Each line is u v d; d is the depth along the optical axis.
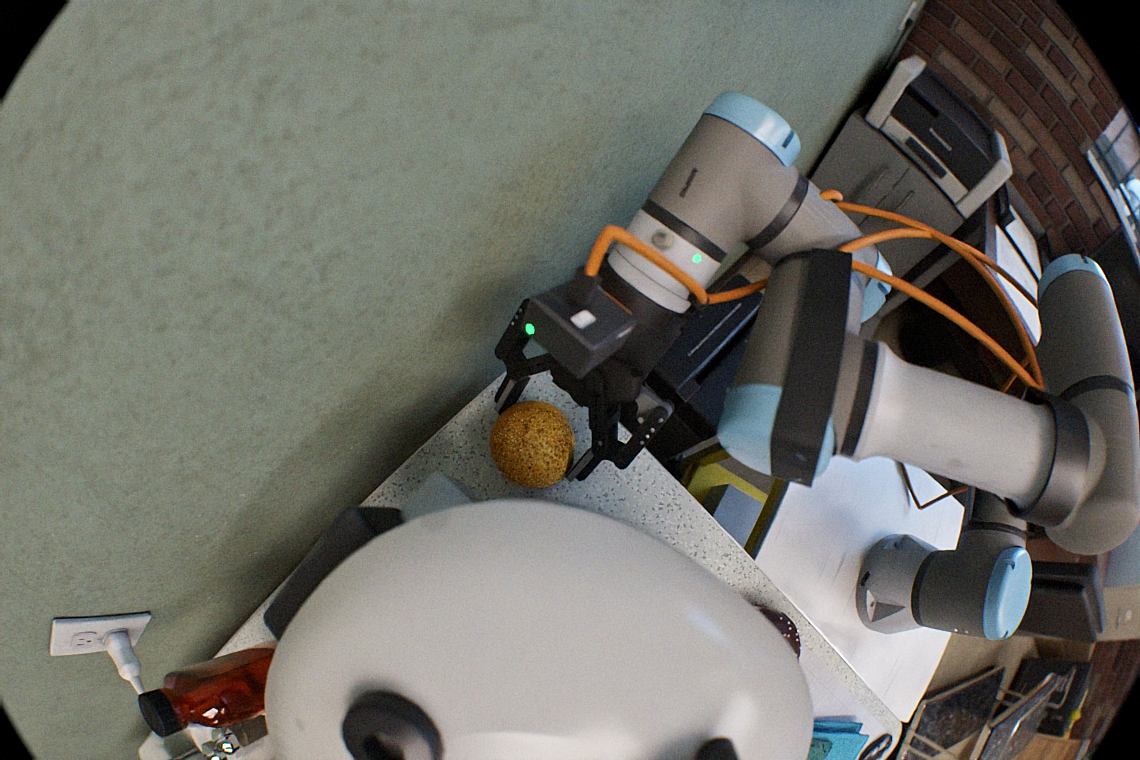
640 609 0.121
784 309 0.178
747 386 0.173
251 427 0.185
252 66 0.063
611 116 0.215
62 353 0.057
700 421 0.700
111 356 0.082
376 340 0.229
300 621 0.125
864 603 0.327
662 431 0.892
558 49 0.143
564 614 0.118
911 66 0.425
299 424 0.222
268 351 0.162
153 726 0.082
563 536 0.136
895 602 0.288
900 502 0.374
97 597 0.108
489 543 0.133
